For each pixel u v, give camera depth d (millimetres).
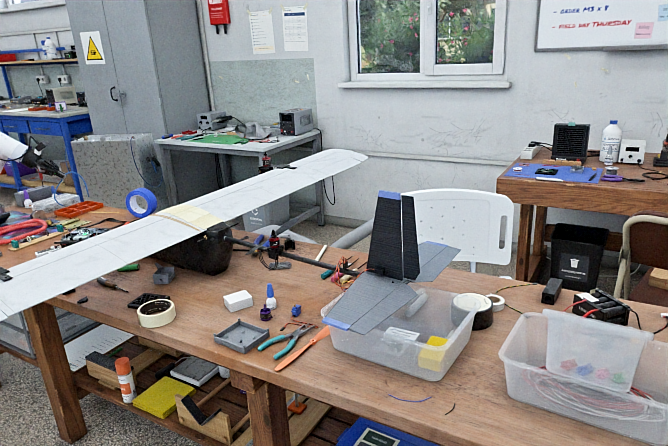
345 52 3515
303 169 1938
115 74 3975
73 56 4616
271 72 3853
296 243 1757
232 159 4338
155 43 3713
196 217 1532
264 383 1201
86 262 1281
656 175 2296
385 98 3448
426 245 1303
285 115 3520
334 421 1627
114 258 1307
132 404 1757
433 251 1267
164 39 3776
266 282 1485
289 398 1719
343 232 3832
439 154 3379
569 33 2766
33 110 4551
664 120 2684
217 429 1556
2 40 5494
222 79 4116
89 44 4017
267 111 3988
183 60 3954
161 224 1483
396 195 1069
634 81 2696
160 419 1679
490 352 1107
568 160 2578
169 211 1573
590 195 2209
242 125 3549
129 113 4036
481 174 3277
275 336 1211
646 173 2322
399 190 3617
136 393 1786
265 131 3562
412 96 3347
